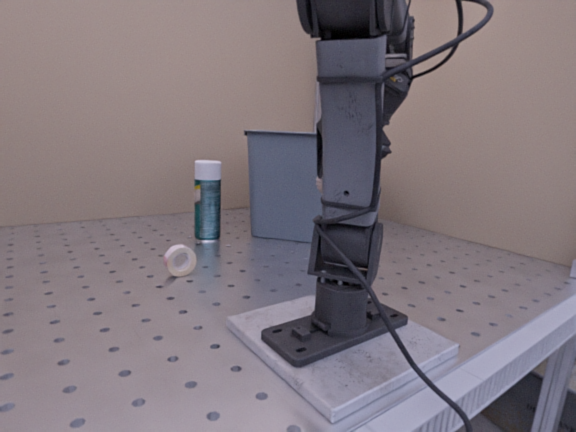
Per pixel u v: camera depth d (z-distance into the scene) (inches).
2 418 12.27
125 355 16.42
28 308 20.08
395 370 15.38
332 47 13.40
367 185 15.71
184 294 23.10
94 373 15.03
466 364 17.20
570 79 31.06
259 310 20.22
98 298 21.85
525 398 54.05
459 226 40.44
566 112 31.53
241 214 47.58
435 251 35.34
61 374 14.82
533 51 33.17
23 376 14.51
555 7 31.42
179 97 43.90
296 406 13.84
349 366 15.53
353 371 15.20
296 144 33.72
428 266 30.75
